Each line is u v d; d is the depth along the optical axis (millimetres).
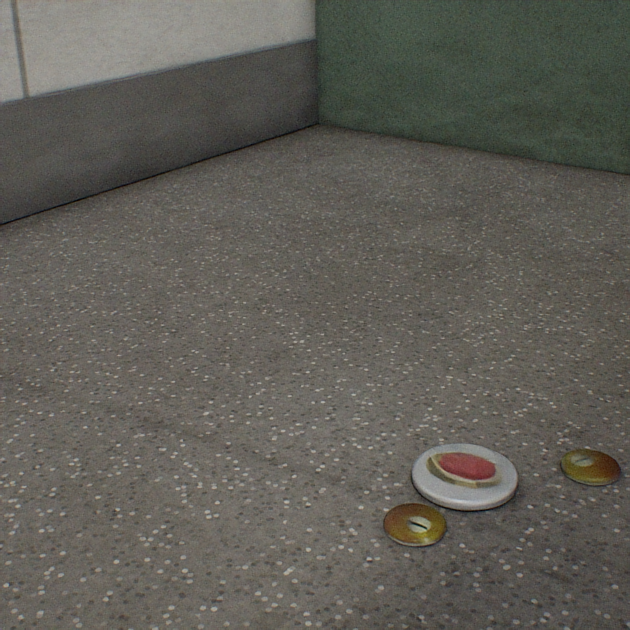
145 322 702
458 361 637
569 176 1029
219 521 481
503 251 824
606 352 646
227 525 478
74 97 941
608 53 999
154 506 494
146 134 1029
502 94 1090
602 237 853
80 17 930
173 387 610
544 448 538
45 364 643
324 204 953
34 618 420
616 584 434
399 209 934
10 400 598
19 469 527
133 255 830
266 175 1051
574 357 640
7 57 877
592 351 648
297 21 1192
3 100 884
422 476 503
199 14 1056
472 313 707
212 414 579
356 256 819
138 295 748
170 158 1066
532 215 911
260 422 569
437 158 1104
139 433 560
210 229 889
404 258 813
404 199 963
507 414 573
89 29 942
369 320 699
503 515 482
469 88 1113
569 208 929
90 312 720
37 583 441
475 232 870
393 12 1142
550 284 756
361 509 489
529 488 503
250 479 515
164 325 697
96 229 894
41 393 606
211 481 514
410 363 636
